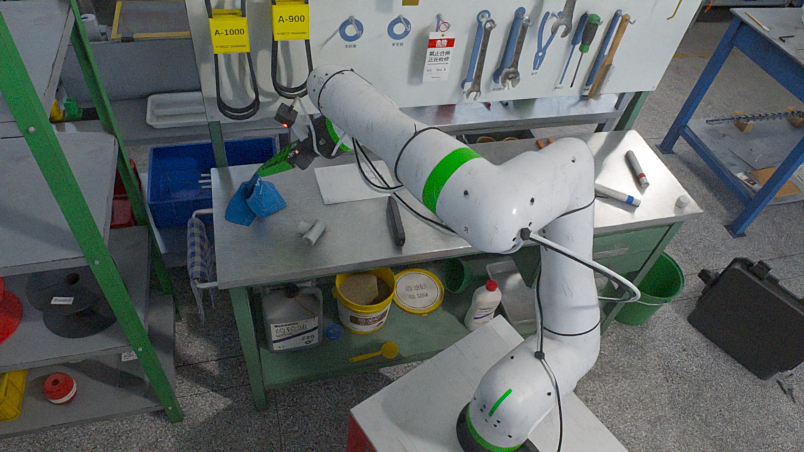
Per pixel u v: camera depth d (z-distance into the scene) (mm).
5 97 846
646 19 1508
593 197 951
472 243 843
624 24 1445
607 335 2243
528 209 821
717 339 2254
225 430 1813
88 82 1314
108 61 1567
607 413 2008
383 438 1158
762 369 2149
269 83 1346
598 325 1077
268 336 1730
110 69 1587
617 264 1767
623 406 2035
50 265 1140
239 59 1277
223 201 1433
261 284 1344
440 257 1464
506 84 1485
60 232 1184
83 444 1730
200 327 2060
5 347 1383
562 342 1072
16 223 1186
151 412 1824
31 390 1688
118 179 2207
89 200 1254
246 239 1356
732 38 2612
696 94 2860
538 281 1090
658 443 1950
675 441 1962
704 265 2573
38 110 888
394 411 1201
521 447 1115
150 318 1907
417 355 1873
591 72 1602
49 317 1447
